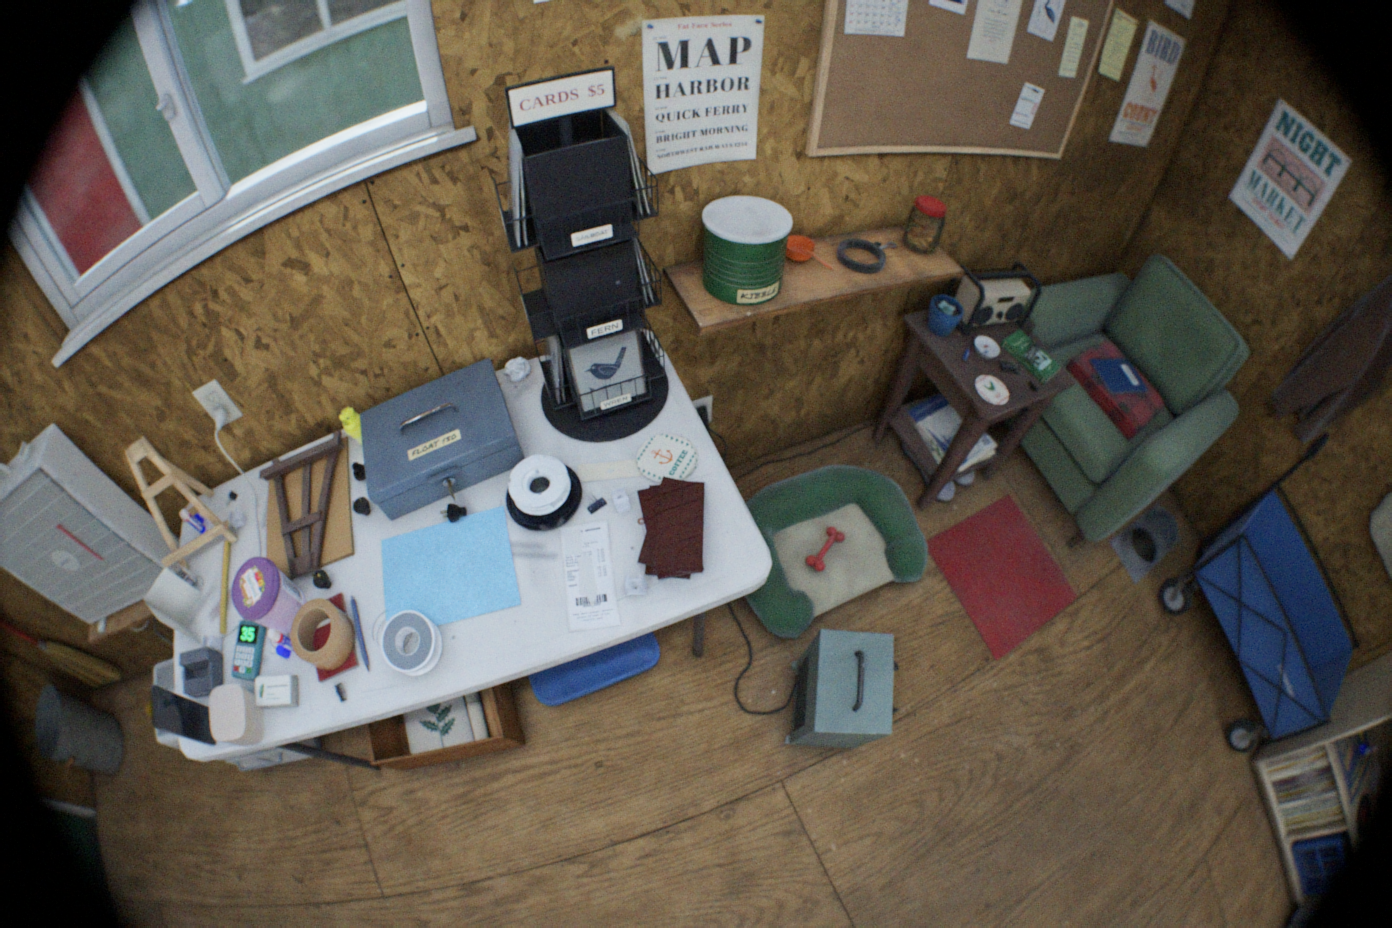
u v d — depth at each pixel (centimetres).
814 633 154.5
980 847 118.0
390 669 73.2
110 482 64.8
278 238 63.0
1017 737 135.5
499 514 88.7
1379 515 78.4
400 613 75.1
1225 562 123.8
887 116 91.3
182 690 64.1
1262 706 107.5
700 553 82.2
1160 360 149.0
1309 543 112.8
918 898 111.1
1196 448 123.7
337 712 68.2
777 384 155.8
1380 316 64.0
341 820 113.4
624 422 98.9
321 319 79.1
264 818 107.5
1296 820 87.0
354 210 67.5
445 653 75.5
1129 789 121.6
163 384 66.3
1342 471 96.5
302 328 78.1
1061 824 118.8
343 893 100.5
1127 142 117.3
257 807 108.9
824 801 128.1
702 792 129.4
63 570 59.1
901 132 95.8
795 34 72.0
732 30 68.5
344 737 127.7
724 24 67.1
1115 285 163.9
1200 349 132.4
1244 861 94.8
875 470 185.5
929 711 141.4
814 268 108.2
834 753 135.5
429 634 73.9
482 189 76.4
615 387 91.8
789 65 77.2
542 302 84.2
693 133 83.3
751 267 93.0
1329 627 102.4
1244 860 95.0
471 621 78.7
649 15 62.2
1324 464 104.5
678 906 111.5
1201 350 132.1
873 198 110.9
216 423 76.6
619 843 120.7
